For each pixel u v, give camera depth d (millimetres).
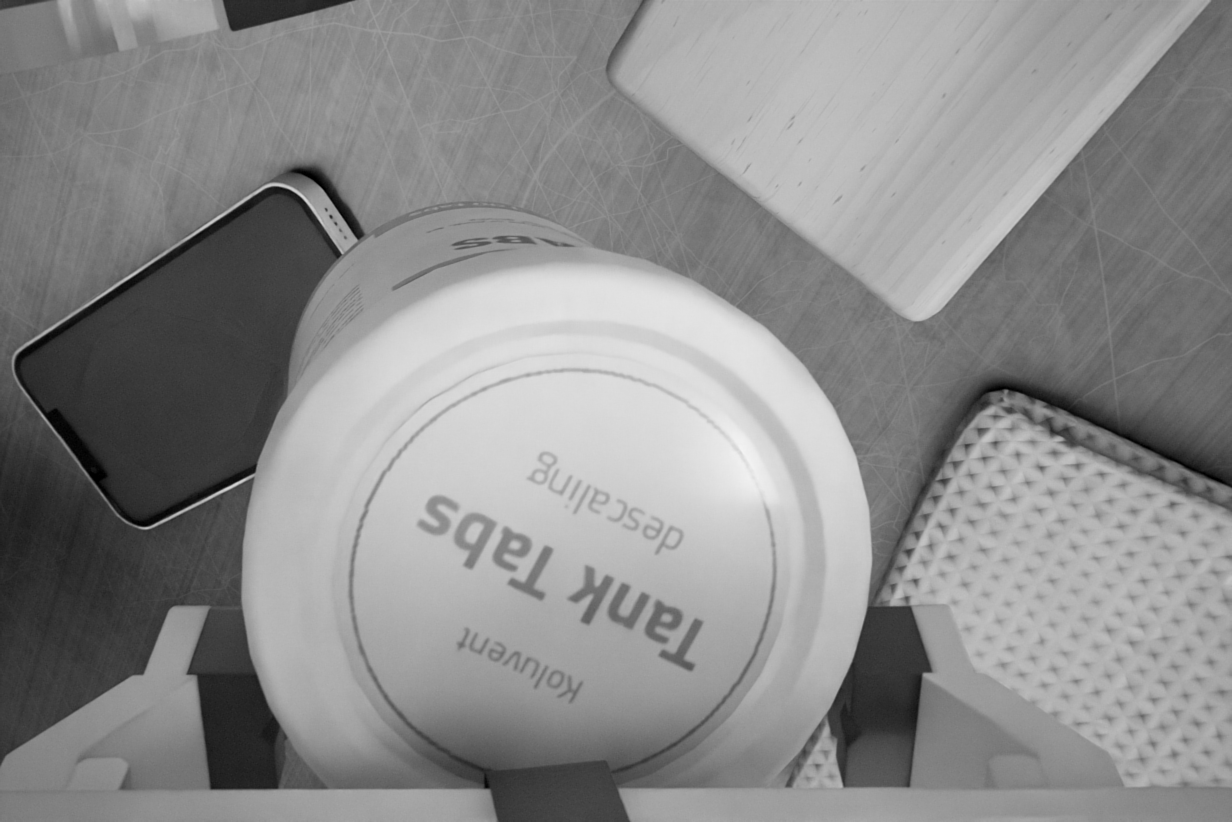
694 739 195
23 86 495
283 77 452
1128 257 375
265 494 180
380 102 442
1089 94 317
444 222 261
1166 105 356
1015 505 400
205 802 164
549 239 239
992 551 409
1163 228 368
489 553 186
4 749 658
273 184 457
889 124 337
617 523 188
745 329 185
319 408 179
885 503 431
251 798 164
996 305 393
